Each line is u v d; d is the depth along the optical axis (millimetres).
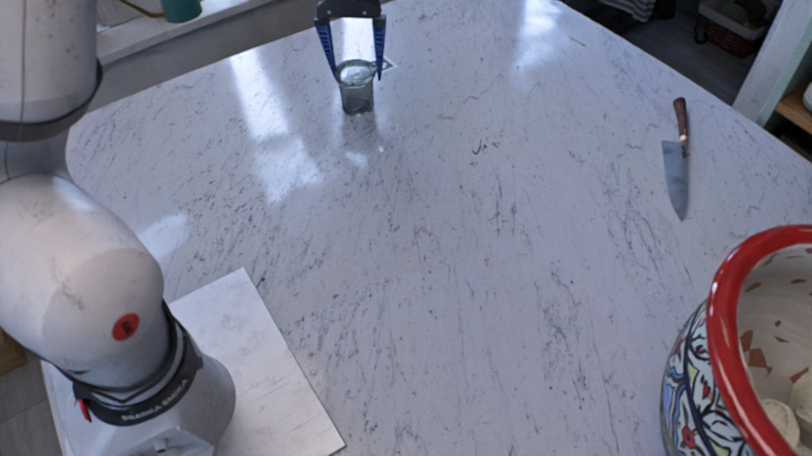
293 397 625
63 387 630
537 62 1082
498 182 859
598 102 993
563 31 1165
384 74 1060
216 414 580
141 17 1425
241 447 586
